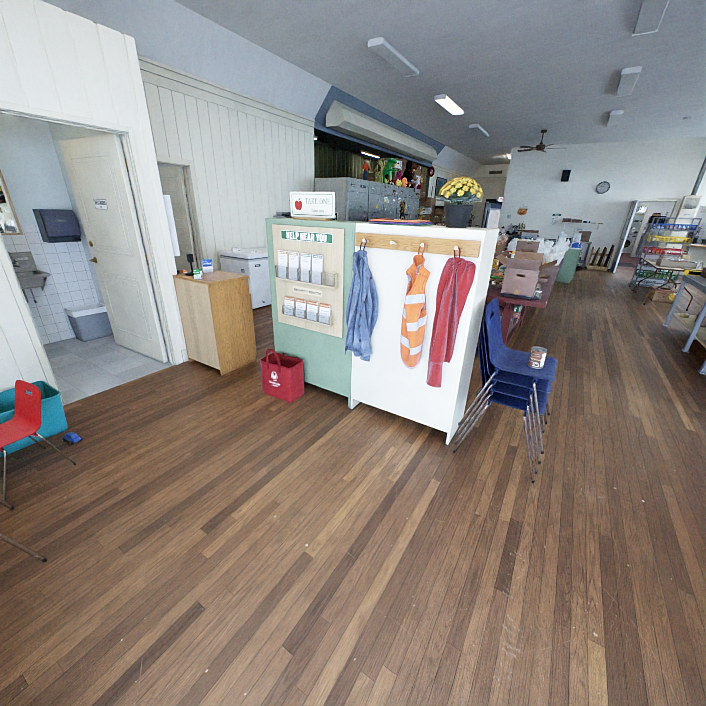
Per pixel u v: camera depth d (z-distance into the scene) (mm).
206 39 4251
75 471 2055
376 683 1177
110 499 1870
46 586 1439
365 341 2311
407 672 1207
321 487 1997
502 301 3374
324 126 6836
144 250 3242
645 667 1242
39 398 1907
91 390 2938
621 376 3525
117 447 2268
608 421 2737
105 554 1577
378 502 1907
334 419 2646
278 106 5729
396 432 2515
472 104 6953
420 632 1323
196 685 1157
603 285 8254
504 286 3361
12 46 2045
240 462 2171
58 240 3596
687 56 4624
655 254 7394
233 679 1175
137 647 1251
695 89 5774
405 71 5234
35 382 2457
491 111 7384
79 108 2369
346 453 2282
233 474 2072
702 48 4397
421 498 1943
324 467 2152
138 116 2689
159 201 2959
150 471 2074
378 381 2551
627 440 2510
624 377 3505
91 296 4119
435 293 2083
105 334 4101
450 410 2296
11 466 2077
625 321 5418
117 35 2450
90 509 1805
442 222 7926
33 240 3558
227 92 4933
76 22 2254
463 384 2347
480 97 6520
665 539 1742
